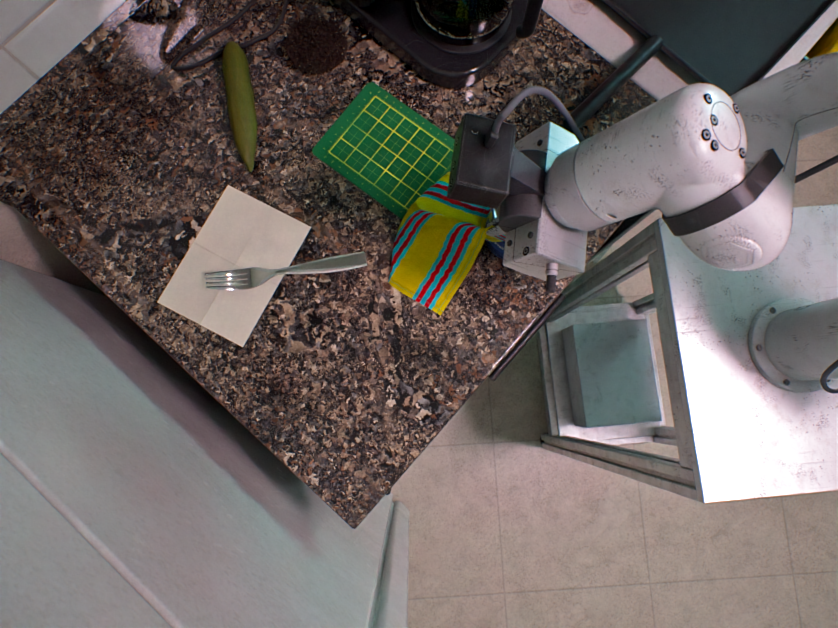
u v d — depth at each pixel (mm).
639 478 887
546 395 1457
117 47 667
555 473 1555
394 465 670
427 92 749
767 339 710
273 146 733
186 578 424
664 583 1513
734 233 402
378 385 685
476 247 626
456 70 715
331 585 632
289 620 491
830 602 1513
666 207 414
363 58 755
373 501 663
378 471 668
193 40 754
